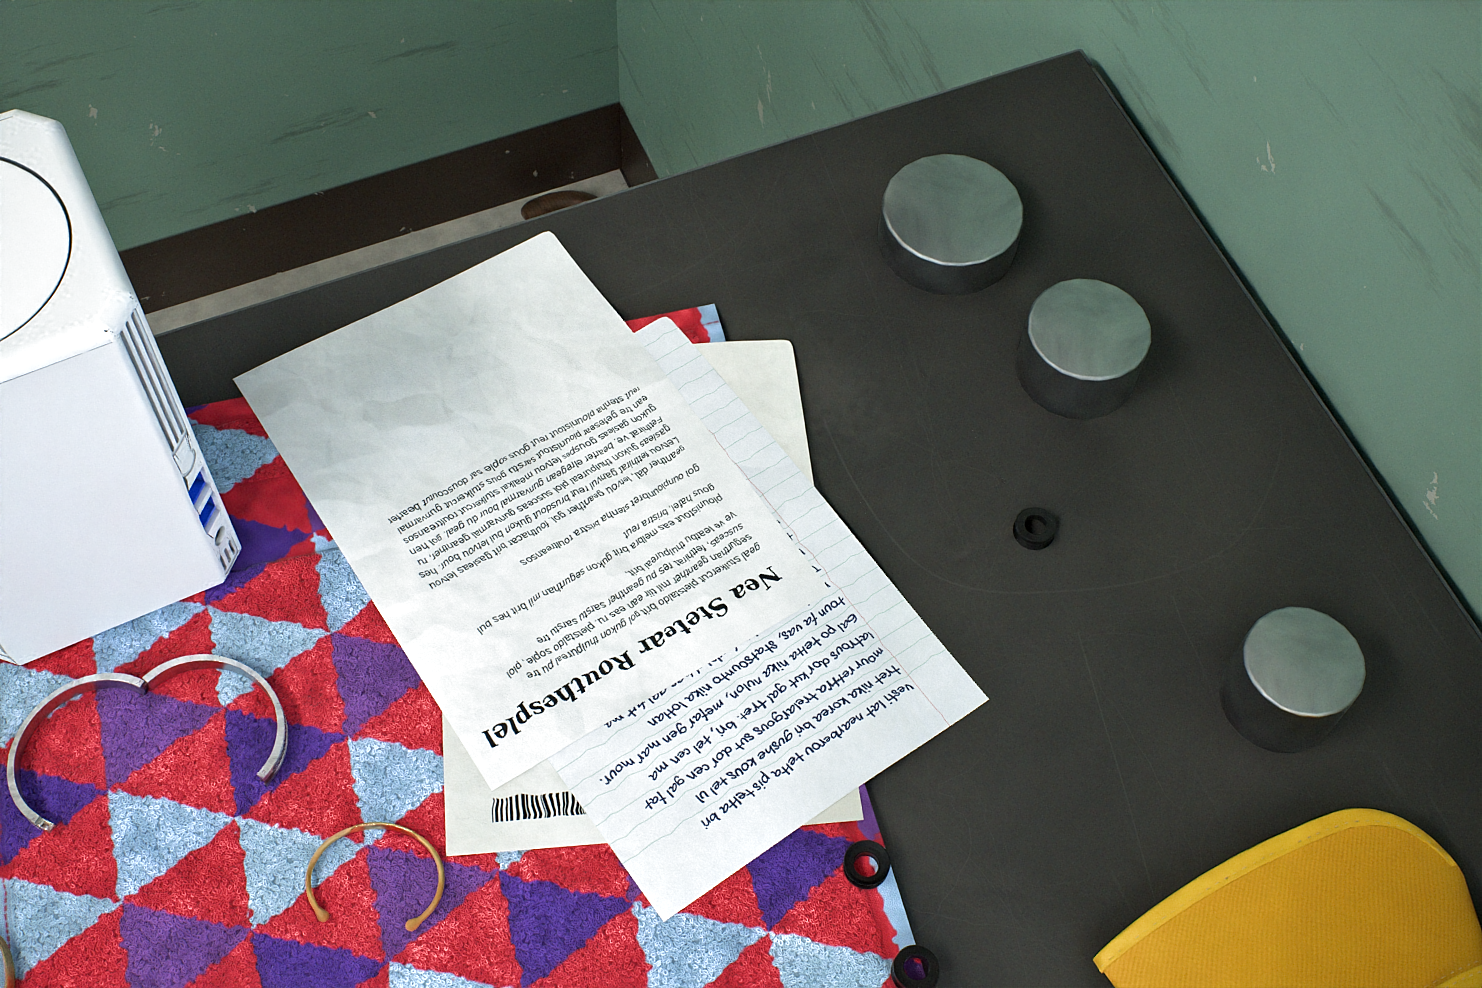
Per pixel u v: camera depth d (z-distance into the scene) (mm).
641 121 1756
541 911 652
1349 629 719
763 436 750
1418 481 749
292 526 726
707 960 645
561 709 688
